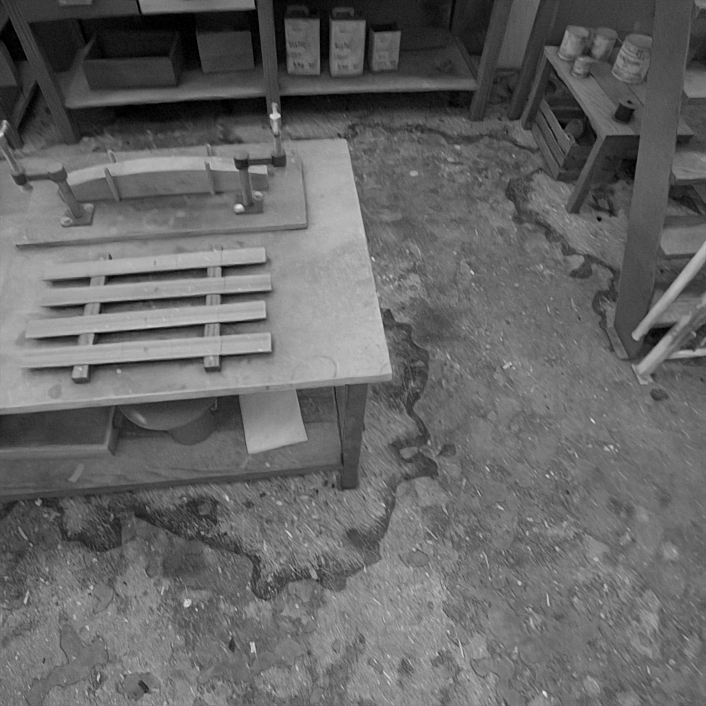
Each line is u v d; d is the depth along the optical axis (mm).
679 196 2663
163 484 1511
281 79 2737
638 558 1633
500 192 2613
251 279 1149
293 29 2574
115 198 1278
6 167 1382
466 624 1515
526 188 2639
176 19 2985
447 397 1943
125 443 1542
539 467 1800
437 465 1793
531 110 2821
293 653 1458
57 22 2897
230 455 1534
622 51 2355
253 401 1626
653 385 2002
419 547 1637
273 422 1589
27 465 1491
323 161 1429
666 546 1656
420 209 2517
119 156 1417
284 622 1503
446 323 2136
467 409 1918
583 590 1576
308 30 2580
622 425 1901
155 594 1531
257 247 1237
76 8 2179
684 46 1592
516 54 3243
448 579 1585
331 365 1060
